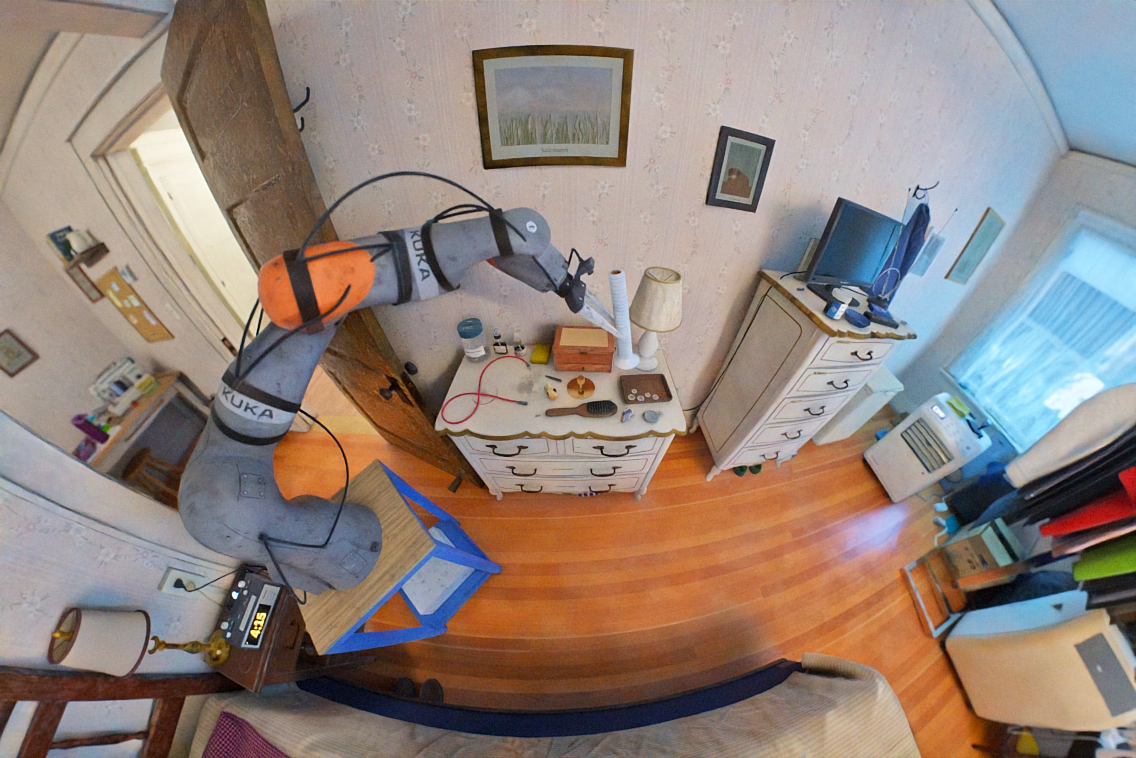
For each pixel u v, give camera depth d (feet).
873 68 1.233
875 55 1.138
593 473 3.375
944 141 1.512
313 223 1.221
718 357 4.162
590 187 2.319
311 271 0.805
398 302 1.248
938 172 1.809
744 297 3.350
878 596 2.594
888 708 0.712
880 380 3.811
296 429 4.730
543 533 3.921
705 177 2.267
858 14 0.918
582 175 2.232
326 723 0.827
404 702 1.574
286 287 0.745
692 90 1.689
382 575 1.513
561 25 1.297
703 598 3.138
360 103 1.430
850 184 2.170
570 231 2.626
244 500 0.743
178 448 3.346
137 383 2.034
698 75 1.591
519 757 1.009
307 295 0.811
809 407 3.047
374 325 1.909
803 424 3.399
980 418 3.222
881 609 2.426
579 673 2.433
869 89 1.393
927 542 2.985
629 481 3.697
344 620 1.195
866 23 0.952
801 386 2.704
